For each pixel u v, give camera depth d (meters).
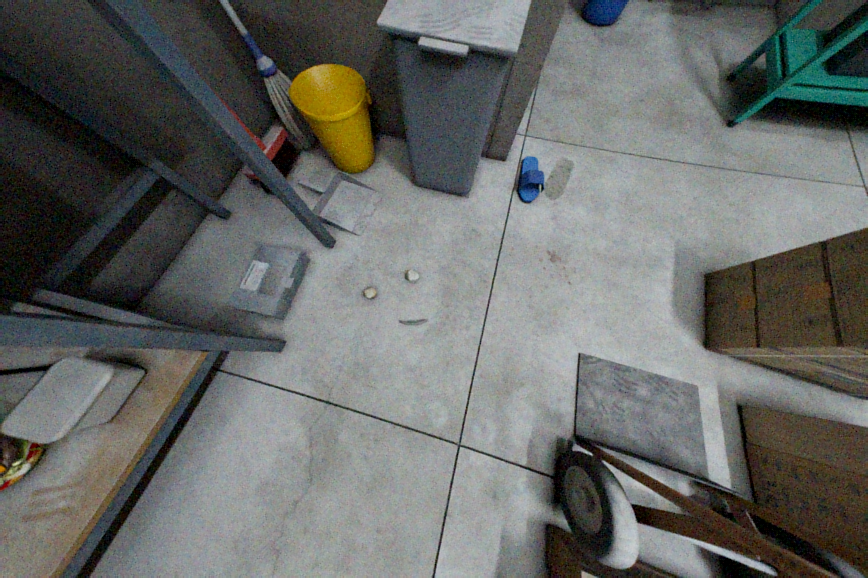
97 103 0.598
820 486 0.539
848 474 0.516
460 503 0.597
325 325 0.741
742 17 1.253
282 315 0.734
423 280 0.795
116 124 0.630
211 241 0.834
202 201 0.773
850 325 0.516
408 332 0.736
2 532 0.390
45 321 0.292
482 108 0.583
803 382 0.703
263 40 0.822
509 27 0.480
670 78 1.125
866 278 0.523
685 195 0.916
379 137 1.007
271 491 0.604
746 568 0.539
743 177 0.941
